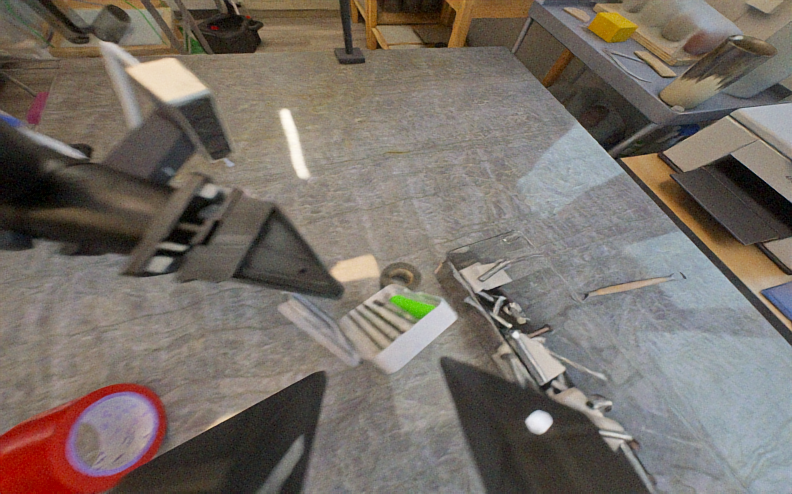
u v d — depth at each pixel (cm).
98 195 12.2
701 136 55.0
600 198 44.7
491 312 31.1
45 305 29.3
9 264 31.0
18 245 11.8
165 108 13.5
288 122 46.5
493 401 7.9
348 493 24.2
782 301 46.6
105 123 42.6
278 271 16.6
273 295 32.1
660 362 32.5
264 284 14.7
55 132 40.8
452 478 25.4
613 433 23.2
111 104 44.7
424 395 28.5
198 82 13.1
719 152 53.2
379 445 26.1
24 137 10.0
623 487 5.2
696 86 55.4
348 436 26.2
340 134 46.3
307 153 43.5
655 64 68.2
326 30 210.8
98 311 29.5
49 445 17.2
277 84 51.2
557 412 6.7
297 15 214.5
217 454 6.4
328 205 39.0
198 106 13.7
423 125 49.4
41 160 10.4
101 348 27.9
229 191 15.0
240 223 14.0
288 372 28.4
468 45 187.8
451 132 49.2
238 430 7.7
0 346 27.1
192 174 12.2
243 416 8.8
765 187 54.9
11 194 9.9
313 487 24.2
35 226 11.8
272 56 55.4
